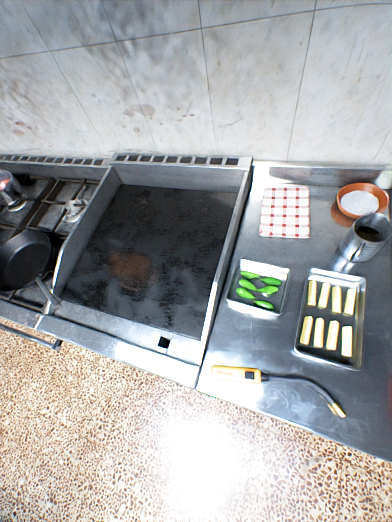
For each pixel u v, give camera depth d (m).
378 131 0.664
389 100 0.597
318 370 0.594
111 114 0.879
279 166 0.829
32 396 1.622
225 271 0.756
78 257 0.940
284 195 0.846
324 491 1.111
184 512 1.183
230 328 0.689
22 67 0.825
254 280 0.737
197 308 0.738
